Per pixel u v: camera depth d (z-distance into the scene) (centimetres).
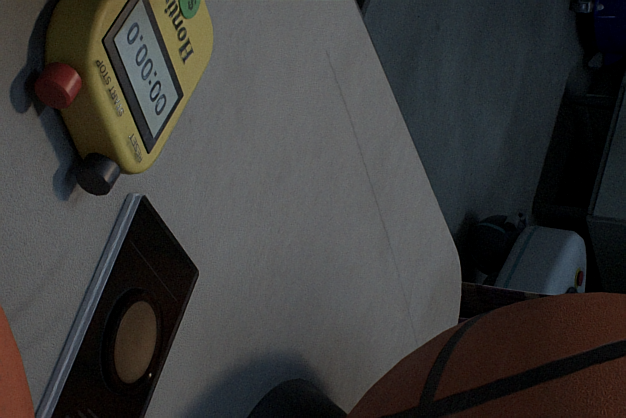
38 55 42.0
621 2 390.4
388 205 69.9
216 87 52.3
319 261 63.1
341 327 66.5
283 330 60.6
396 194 70.7
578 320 52.8
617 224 371.5
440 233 77.6
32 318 43.6
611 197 373.5
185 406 53.5
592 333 51.8
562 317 53.2
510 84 350.5
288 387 60.8
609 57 408.3
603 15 391.6
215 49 51.8
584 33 410.5
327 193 62.9
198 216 52.4
